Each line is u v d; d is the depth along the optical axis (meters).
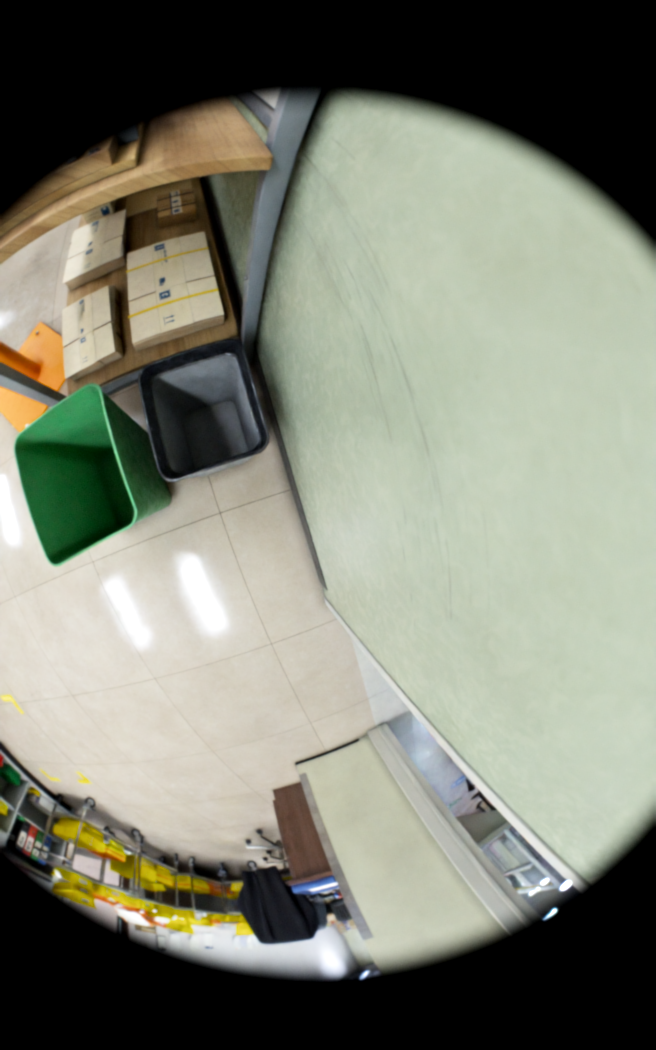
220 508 0.991
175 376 0.596
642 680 0.070
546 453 0.133
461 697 0.317
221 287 0.676
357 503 0.487
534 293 0.083
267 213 0.238
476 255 0.098
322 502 0.706
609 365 0.066
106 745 0.970
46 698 0.836
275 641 1.136
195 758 1.131
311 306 0.348
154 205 0.454
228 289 0.825
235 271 0.712
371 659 0.728
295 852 0.825
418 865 0.508
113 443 0.467
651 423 0.055
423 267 0.143
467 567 0.254
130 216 0.439
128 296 0.543
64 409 0.434
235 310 0.858
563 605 0.145
